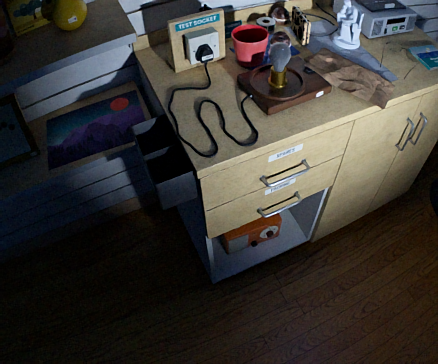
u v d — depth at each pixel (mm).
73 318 1448
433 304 1413
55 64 736
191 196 906
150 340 1399
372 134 1046
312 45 1093
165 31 1092
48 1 806
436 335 1324
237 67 1027
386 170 1322
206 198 912
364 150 1102
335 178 1163
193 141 864
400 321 1387
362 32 1137
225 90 968
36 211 1458
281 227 1582
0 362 1294
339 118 899
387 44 1115
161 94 968
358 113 917
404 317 1395
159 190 832
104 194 1592
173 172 966
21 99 1038
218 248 1535
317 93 923
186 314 1466
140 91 1256
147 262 1609
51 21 857
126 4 971
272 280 1543
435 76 1017
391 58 1065
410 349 1305
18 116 915
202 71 1021
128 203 1702
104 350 1368
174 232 1695
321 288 1509
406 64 1048
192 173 838
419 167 1499
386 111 980
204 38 921
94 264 1604
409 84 986
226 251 1490
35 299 1493
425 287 1467
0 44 708
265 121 895
